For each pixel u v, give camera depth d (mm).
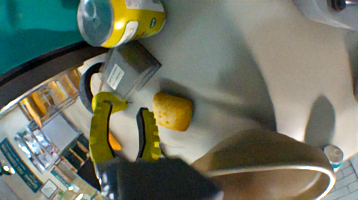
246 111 220
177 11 166
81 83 996
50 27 119
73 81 1884
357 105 116
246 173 284
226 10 145
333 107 146
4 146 1535
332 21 69
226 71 194
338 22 64
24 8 64
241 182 280
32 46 108
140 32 131
